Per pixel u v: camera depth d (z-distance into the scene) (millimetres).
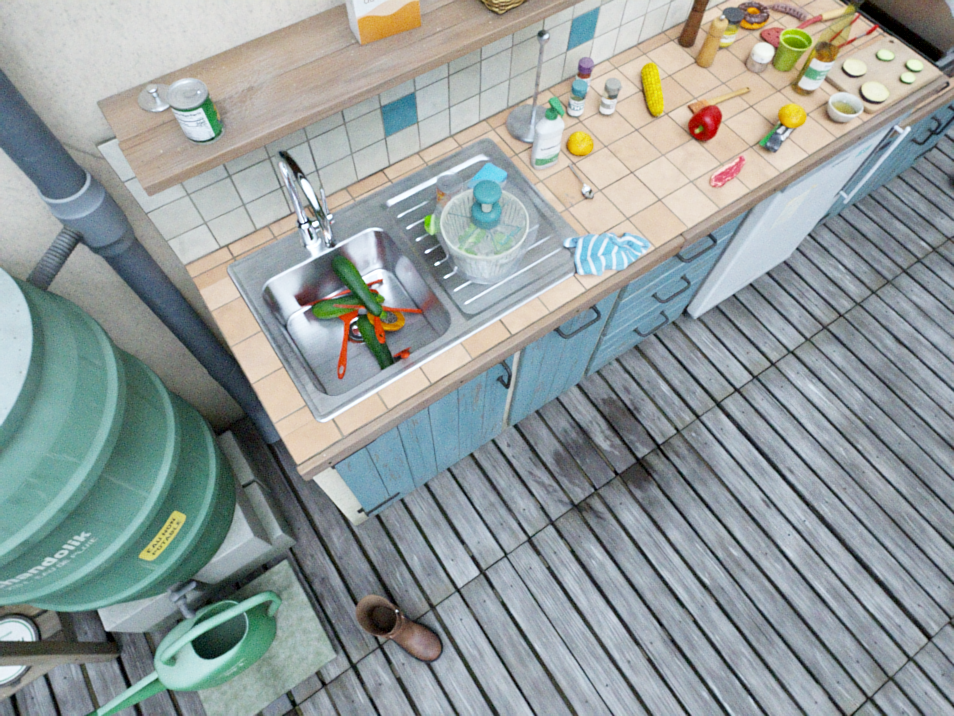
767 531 2134
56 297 1149
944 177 2846
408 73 1167
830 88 1807
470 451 2142
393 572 2055
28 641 1555
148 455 1202
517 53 1606
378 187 1622
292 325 1619
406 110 1533
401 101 1501
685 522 2141
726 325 2487
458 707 1887
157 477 1245
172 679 1660
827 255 2645
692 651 1965
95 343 1091
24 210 1196
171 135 1078
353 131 1486
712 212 1602
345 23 1214
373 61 1167
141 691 1726
